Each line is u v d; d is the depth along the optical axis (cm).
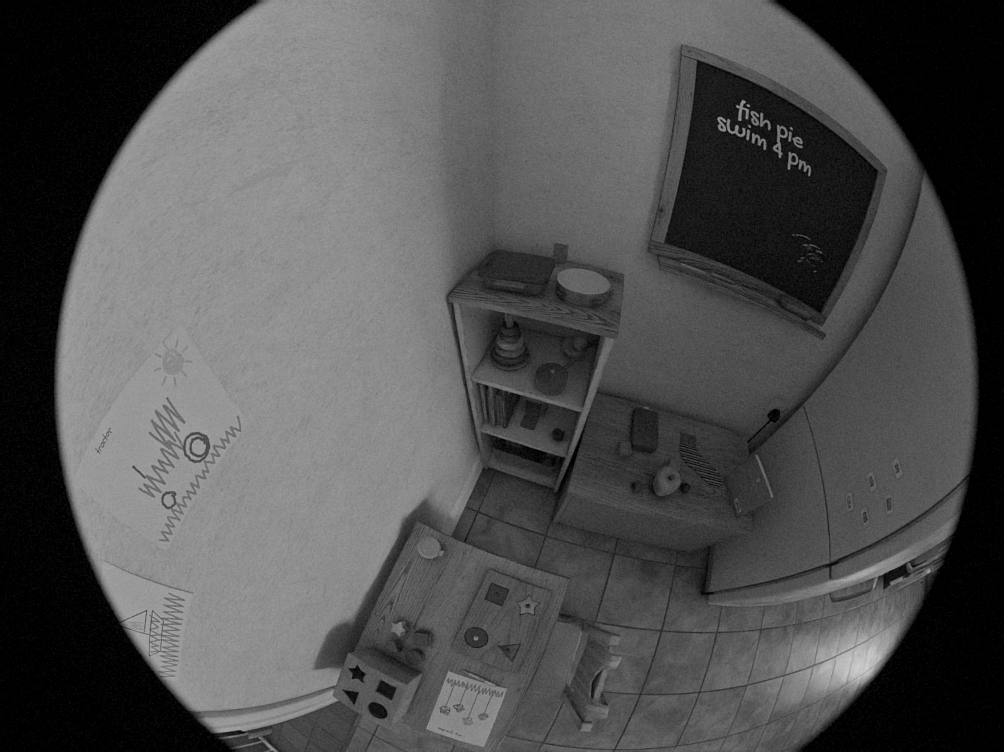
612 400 100.4
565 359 85.3
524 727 51.6
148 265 7.0
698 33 15.3
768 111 21.9
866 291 33.3
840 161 17.6
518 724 52.7
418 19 15.1
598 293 55.6
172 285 10.4
